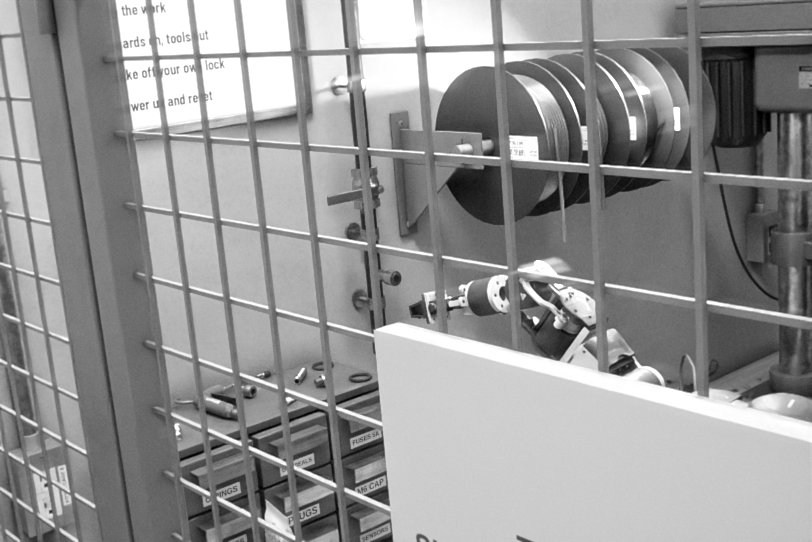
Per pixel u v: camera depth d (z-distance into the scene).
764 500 0.415
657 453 0.449
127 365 0.815
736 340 2.817
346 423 1.770
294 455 1.712
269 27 1.826
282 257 1.904
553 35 2.260
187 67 1.740
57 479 1.639
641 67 2.070
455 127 1.989
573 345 1.615
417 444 0.567
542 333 1.646
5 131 1.576
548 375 0.486
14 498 1.134
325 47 1.908
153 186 1.734
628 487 0.465
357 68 0.568
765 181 0.409
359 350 2.037
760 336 2.886
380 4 1.969
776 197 2.855
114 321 0.812
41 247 1.631
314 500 1.717
